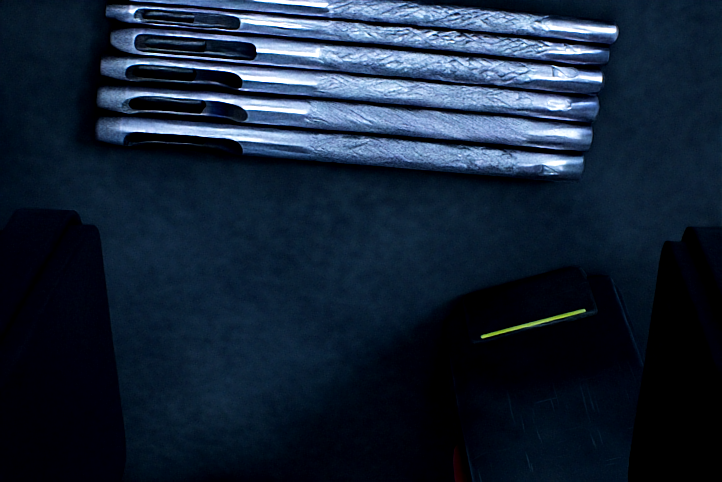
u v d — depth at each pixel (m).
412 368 0.214
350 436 0.224
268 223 0.193
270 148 0.177
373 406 0.219
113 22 0.170
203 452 0.224
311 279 0.200
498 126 0.178
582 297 0.193
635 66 0.178
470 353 0.192
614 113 0.183
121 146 0.182
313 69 0.173
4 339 0.087
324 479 0.231
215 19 0.167
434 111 0.177
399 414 0.221
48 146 0.182
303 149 0.178
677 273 0.098
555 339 0.188
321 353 0.210
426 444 0.226
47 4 0.167
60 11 0.168
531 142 0.180
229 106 0.175
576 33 0.170
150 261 0.196
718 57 0.178
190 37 0.169
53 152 0.182
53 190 0.187
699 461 0.088
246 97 0.174
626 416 0.173
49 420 0.093
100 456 0.109
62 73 0.174
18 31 0.170
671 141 0.187
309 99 0.175
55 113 0.178
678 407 0.096
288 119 0.175
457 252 0.198
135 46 0.167
